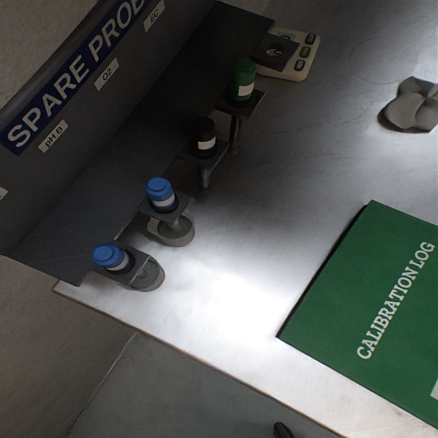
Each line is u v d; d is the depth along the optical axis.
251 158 0.488
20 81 0.233
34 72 0.239
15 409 0.589
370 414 0.391
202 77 0.368
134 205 0.325
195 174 0.481
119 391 1.213
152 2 0.299
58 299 0.478
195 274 0.438
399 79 0.522
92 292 0.433
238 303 0.426
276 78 0.528
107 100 0.311
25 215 0.300
